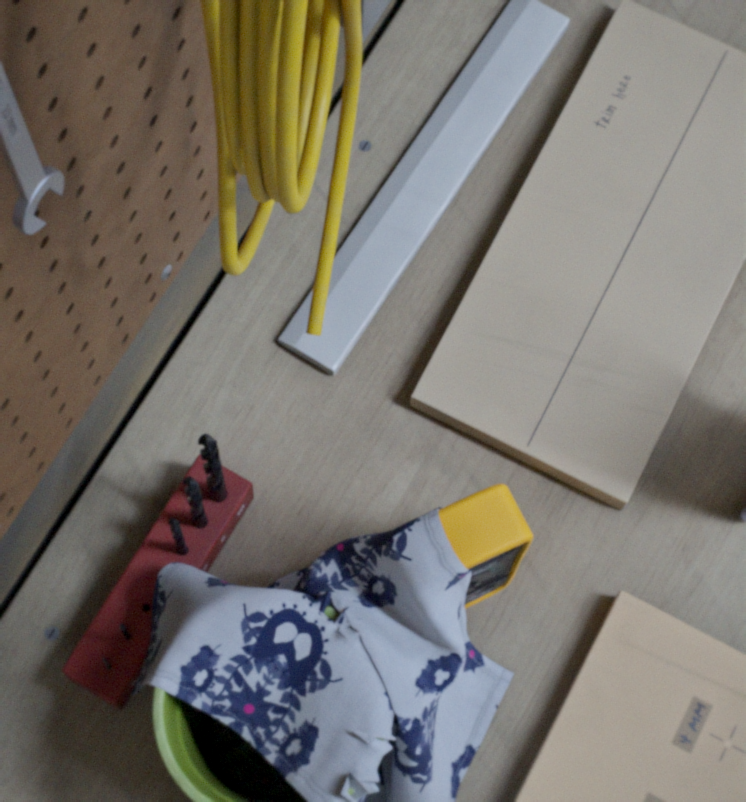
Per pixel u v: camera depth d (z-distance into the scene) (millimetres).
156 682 898
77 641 1016
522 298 1067
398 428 1060
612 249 1079
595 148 1099
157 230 837
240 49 534
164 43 714
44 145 652
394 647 911
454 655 916
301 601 911
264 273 1087
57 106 645
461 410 1045
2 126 508
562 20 1134
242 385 1065
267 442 1055
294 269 1089
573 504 1049
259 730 909
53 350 786
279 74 518
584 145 1099
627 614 1011
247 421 1059
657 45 1122
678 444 1063
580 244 1079
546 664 1020
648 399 1051
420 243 1088
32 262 704
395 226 1088
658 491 1053
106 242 777
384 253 1082
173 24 712
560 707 1010
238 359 1070
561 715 992
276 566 1032
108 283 812
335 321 1068
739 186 1094
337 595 921
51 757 996
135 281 847
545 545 1041
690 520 1049
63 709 1004
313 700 902
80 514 1038
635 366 1057
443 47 1138
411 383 1069
